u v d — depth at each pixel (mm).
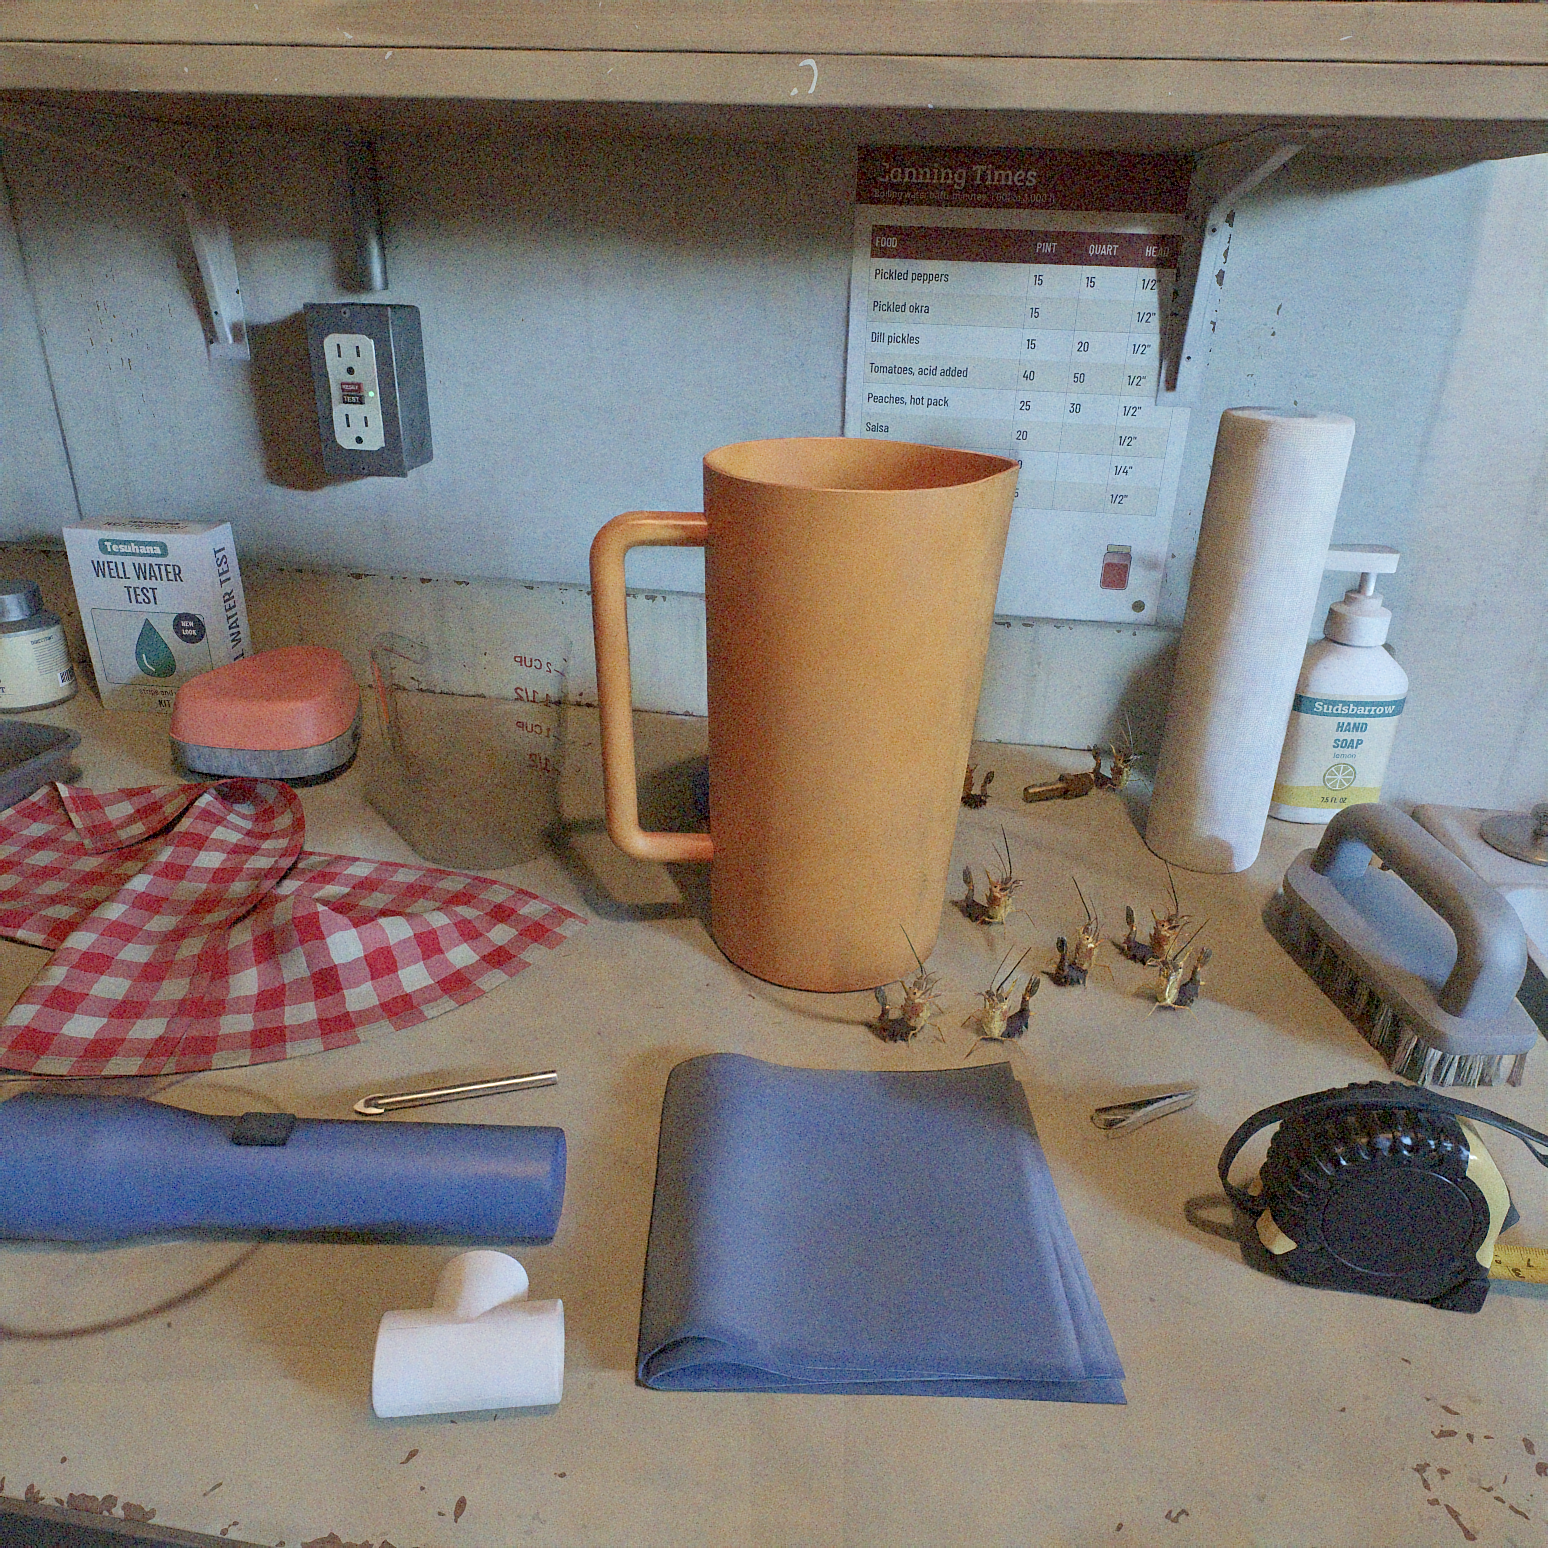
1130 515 766
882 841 519
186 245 788
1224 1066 513
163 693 826
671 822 706
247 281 792
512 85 504
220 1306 385
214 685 727
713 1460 343
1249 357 718
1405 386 712
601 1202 431
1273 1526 330
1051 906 631
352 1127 410
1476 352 699
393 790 733
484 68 503
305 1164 395
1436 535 744
